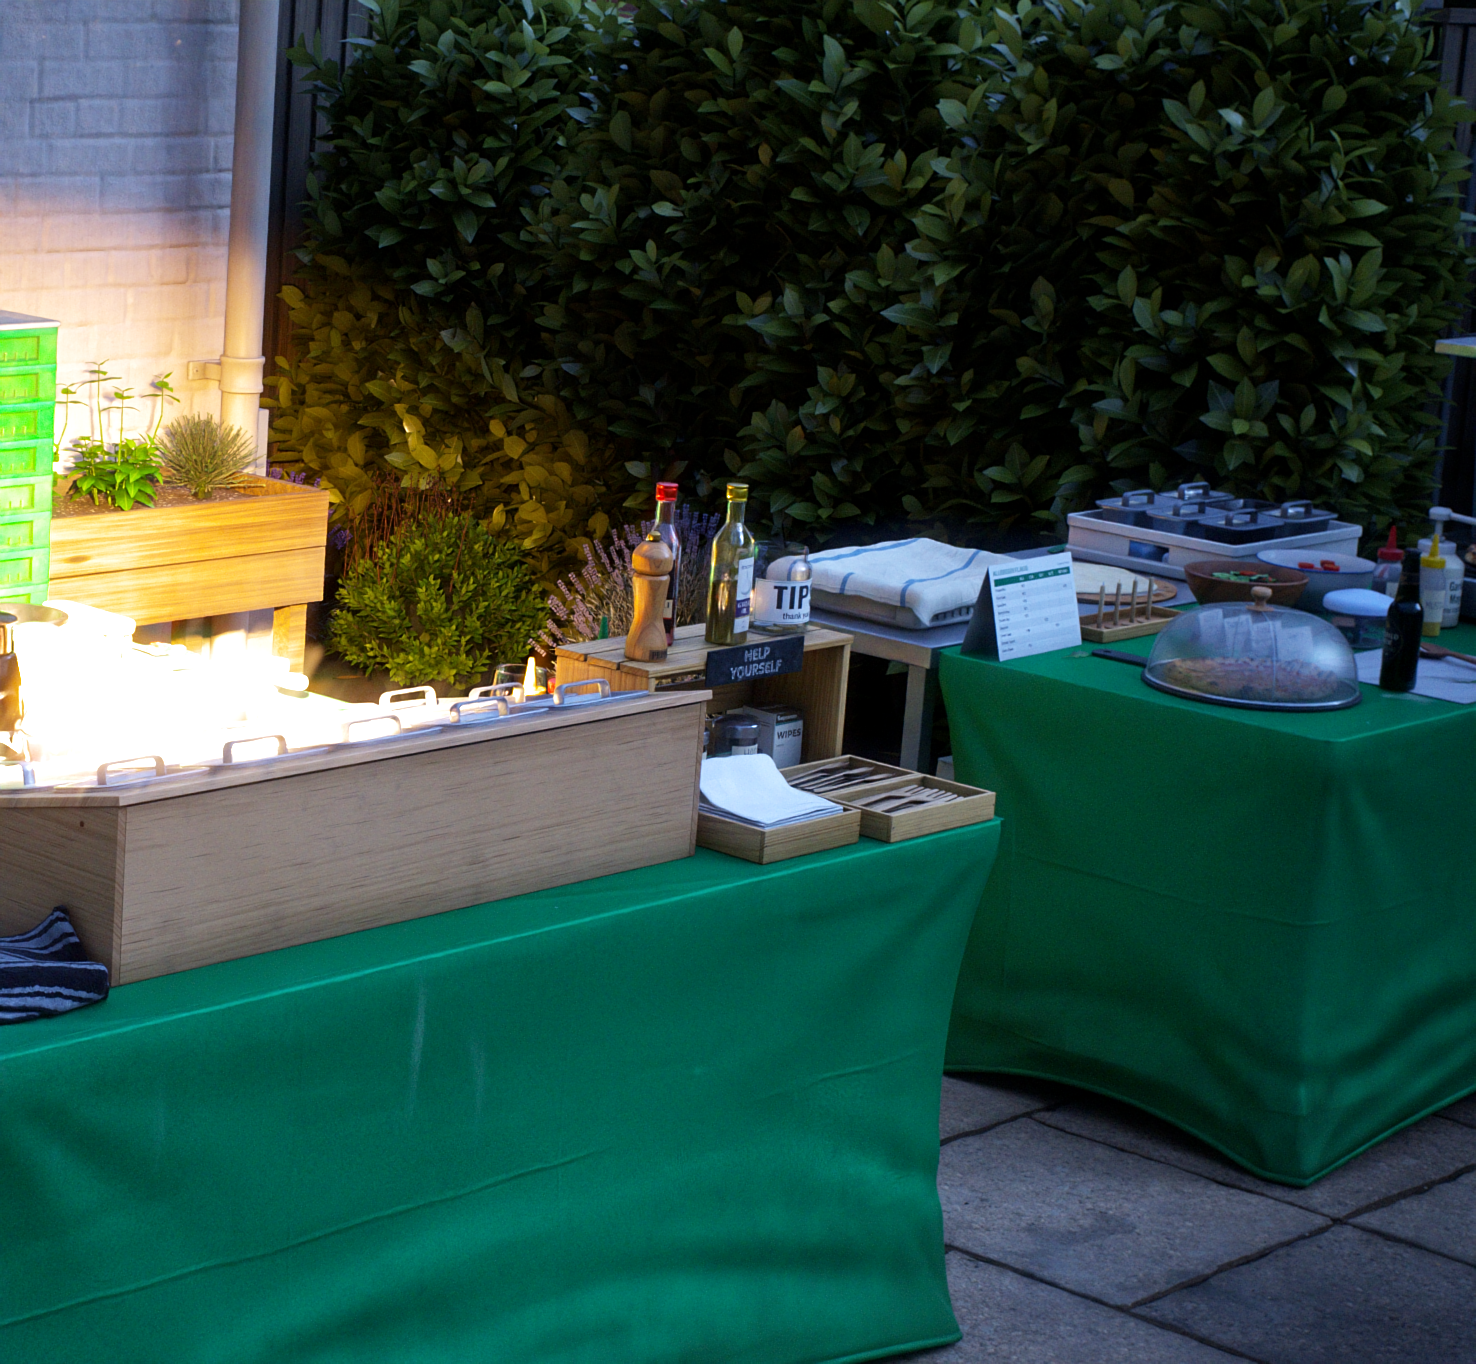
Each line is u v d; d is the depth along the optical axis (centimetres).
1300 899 567.5
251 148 728.3
